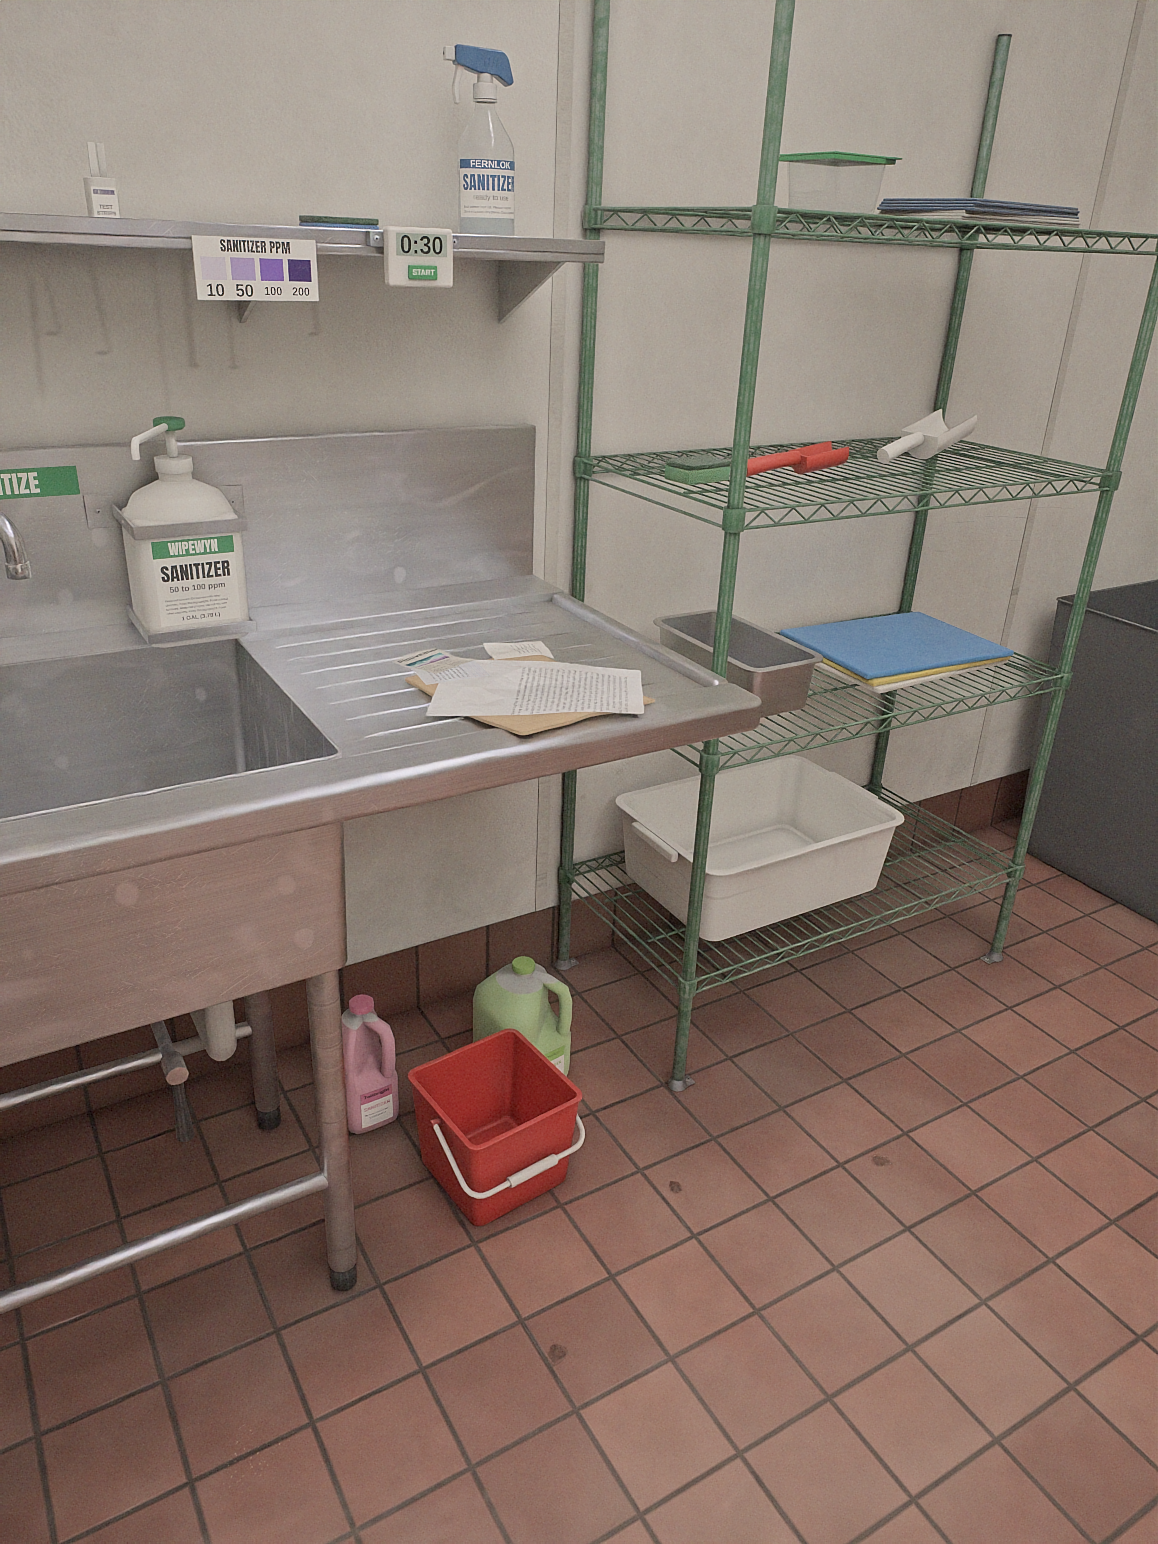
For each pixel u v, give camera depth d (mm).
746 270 2012
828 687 2559
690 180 1886
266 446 1667
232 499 1667
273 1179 1856
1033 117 2220
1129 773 2661
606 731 1376
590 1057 2167
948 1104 2089
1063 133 2277
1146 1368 1606
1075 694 2741
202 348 1593
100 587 1623
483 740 1328
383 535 1820
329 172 1590
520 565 1977
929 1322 1660
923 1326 1653
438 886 2195
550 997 2334
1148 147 2419
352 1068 1885
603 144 1755
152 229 1283
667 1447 1471
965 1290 1714
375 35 1552
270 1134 1948
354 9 1526
